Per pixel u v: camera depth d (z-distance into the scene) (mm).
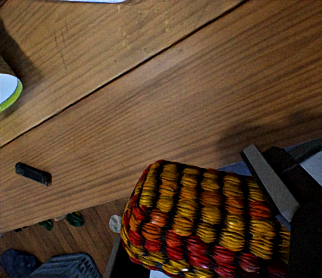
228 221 74
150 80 228
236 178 88
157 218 78
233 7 187
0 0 257
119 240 104
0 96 281
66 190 317
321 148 244
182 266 76
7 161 340
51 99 277
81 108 266
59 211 336
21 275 1733
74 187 310
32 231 1616
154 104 234
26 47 265
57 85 267
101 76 245
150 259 81
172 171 90
